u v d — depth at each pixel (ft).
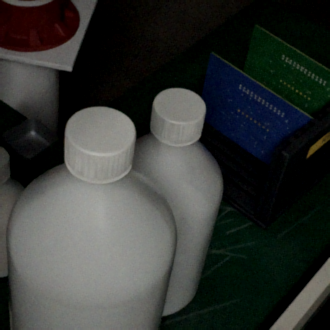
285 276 1.921
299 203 2.096
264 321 1.822
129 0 9.477
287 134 2.027
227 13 9.559
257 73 2.271
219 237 1.978
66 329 1.236
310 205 2.096
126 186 1.164
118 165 1.096
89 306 1.182
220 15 9.510
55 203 1.160
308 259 1.967
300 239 2.009
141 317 1.268
